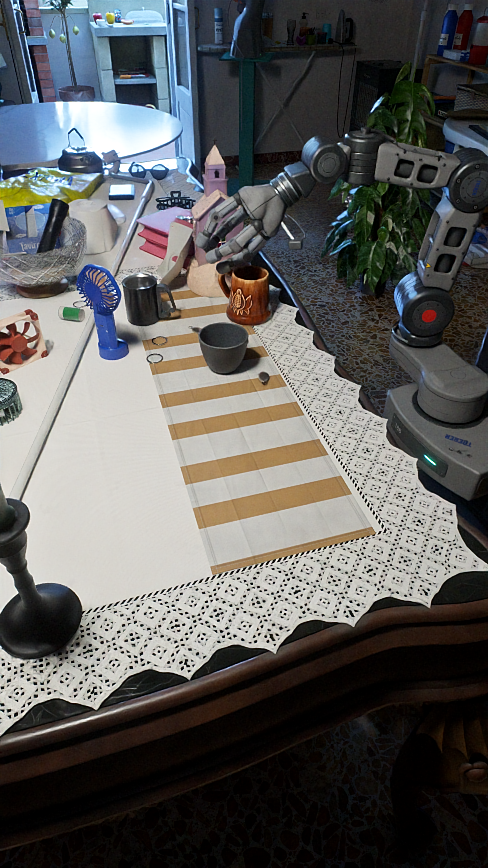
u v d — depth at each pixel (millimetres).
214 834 1154
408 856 1129
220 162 1154
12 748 546
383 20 4403
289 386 1002
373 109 2452
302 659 631
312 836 1153
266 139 4707
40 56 5043
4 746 545
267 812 1184
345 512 776
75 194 1675
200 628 641
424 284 1175
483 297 2970
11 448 871
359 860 1123
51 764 557
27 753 555
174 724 586
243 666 608
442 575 699
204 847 1137
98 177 1797
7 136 2466
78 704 577
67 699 578
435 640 662
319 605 668
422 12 3767
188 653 618
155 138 2463
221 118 4503
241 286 1115
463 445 1127
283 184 1033
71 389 989
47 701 579
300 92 4555
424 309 1186
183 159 2088
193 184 1856
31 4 4817
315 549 730
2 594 674
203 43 4147
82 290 984
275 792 1213
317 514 773
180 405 955
